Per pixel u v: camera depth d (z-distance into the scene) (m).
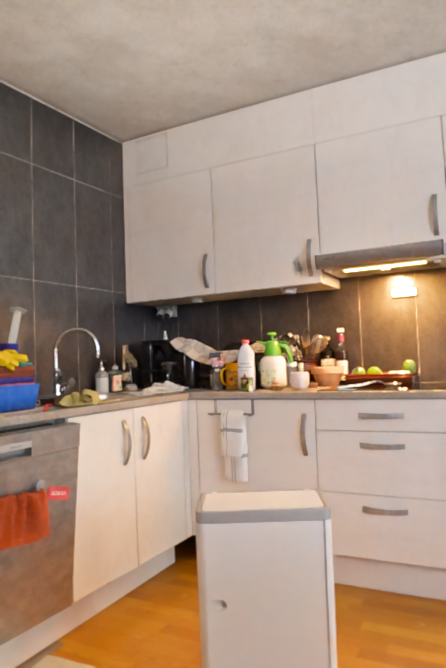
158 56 2.420
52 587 1.899
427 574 2.262
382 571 2.352
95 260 3.087
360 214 2.633
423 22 2.229
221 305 3.378
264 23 2.206
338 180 2.689
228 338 3.349
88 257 3.036
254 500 1.731
